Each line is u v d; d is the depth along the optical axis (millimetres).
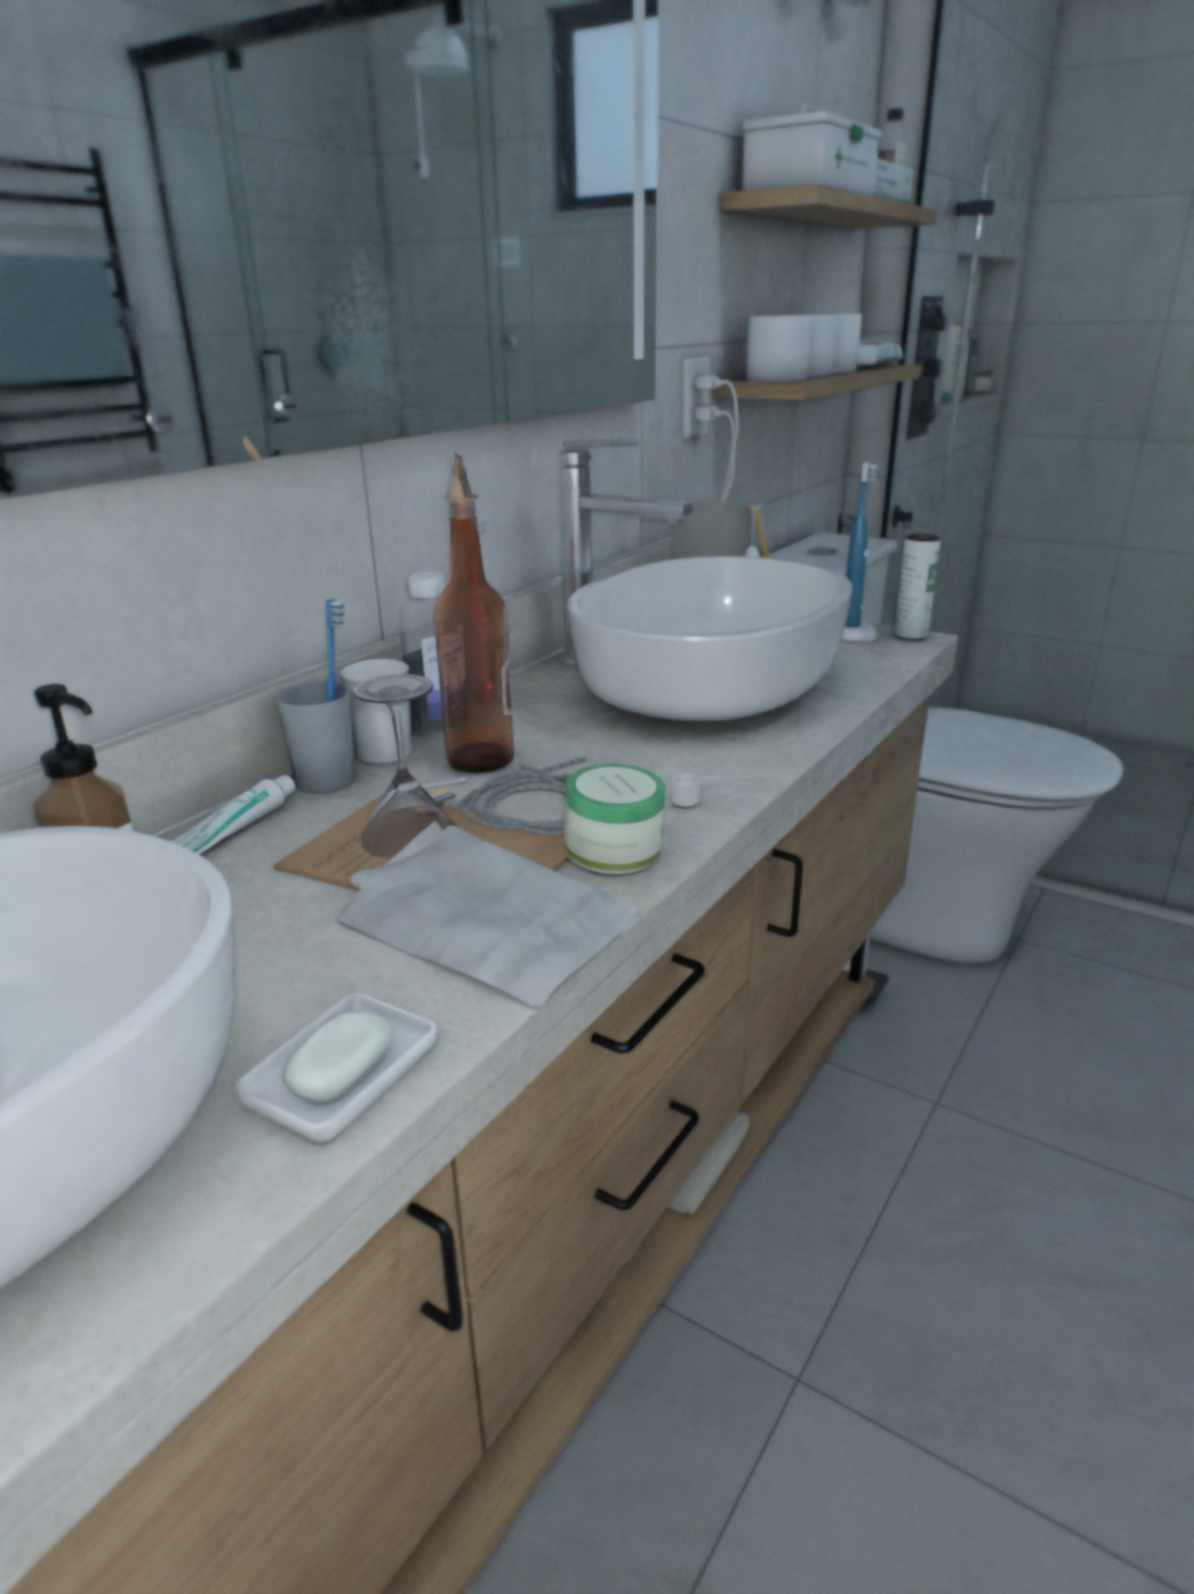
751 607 1466
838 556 2027
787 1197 1579
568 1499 1184
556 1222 892
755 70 1622
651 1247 1314
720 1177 1418
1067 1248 1486
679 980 999
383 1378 716
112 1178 531
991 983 2067
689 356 1653
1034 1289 1425
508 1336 864
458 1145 684
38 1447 453
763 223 1757
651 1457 1225
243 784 1061
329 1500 694
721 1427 1257
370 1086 638
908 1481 1196
